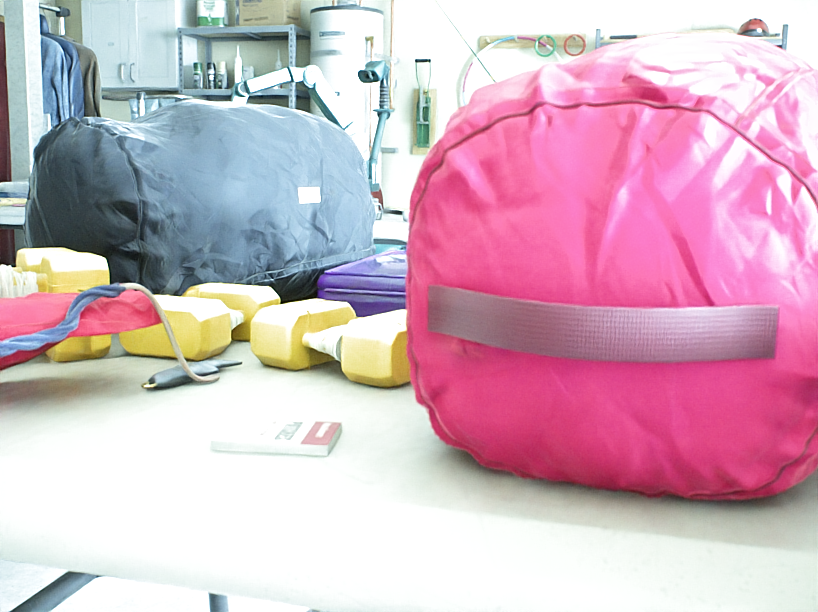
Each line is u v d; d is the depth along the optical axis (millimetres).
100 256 700
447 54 6511
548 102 409
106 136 768
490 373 414
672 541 380
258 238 889
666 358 364
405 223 2318
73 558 426
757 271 374
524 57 6366
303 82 2546
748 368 379
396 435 518
